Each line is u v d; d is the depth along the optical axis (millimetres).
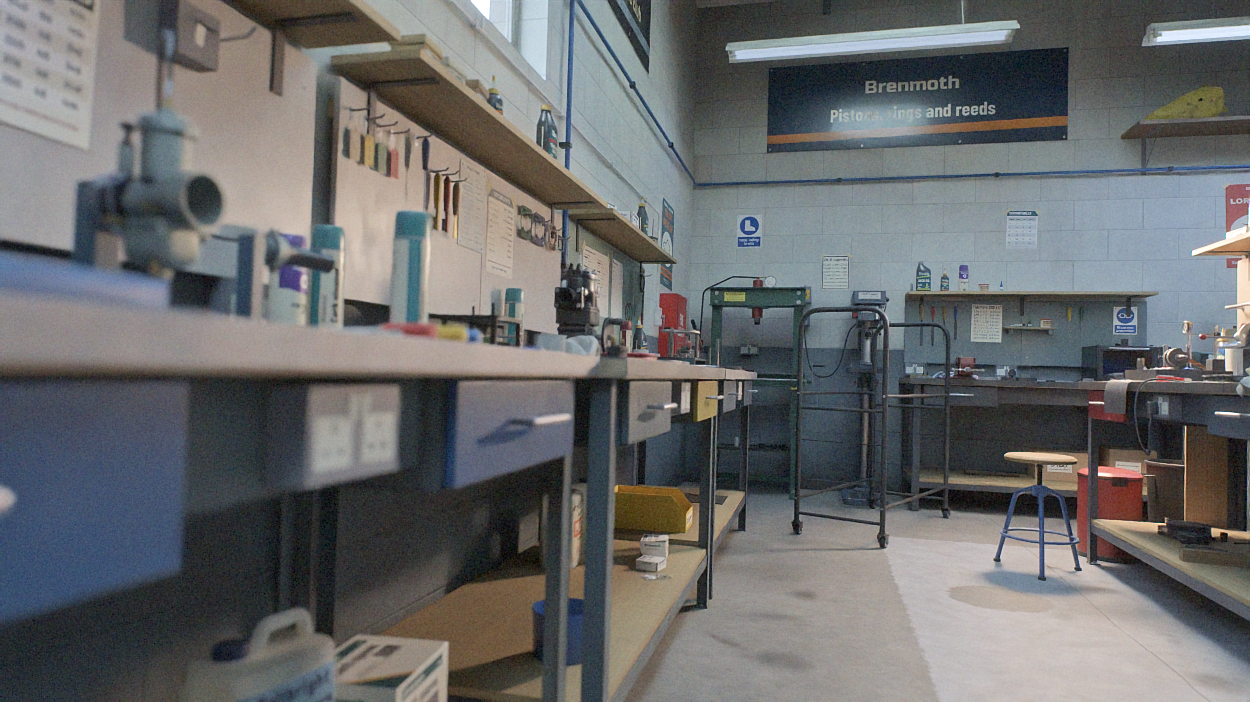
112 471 479
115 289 539
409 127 1965
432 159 2083
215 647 1030
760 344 6221
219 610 1420
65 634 1130
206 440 610
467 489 2413
